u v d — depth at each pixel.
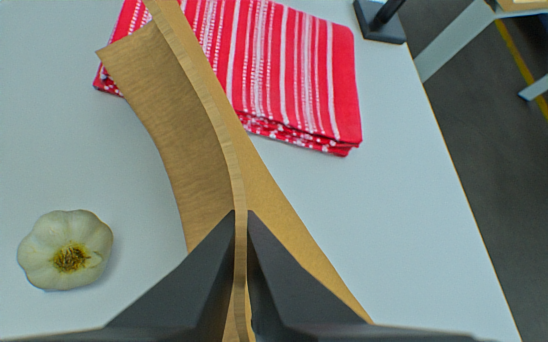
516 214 1.572
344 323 0.071
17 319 0.220
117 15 0.339
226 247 0.098
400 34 0.470
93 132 0.284
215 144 0.276
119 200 0.270
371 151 0.382
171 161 0.290
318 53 0.396
